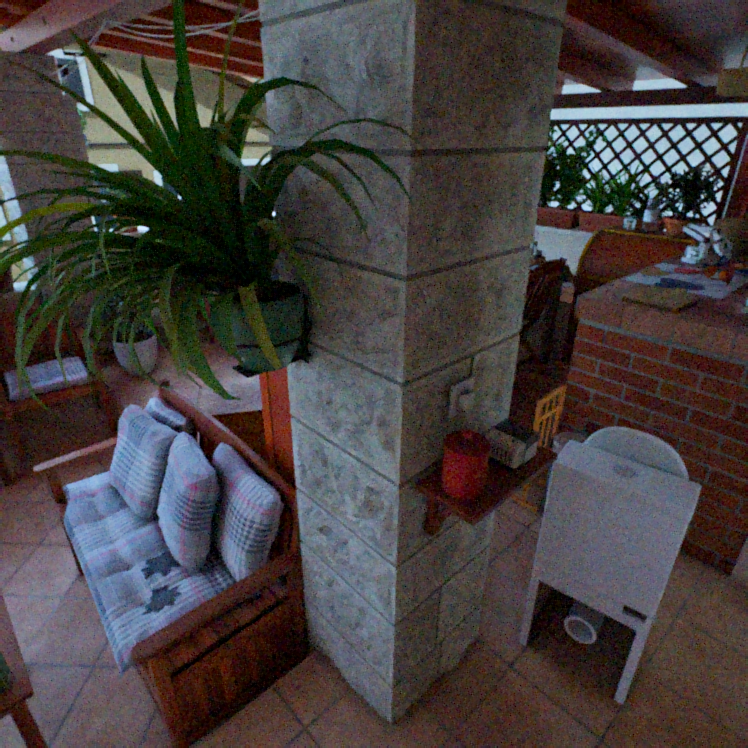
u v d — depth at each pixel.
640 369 2.103
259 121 0.681
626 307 2.065
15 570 2.464
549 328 3.872
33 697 1.912
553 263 3.342
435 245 0.960
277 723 1.563
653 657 1.764
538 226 4.390
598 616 1.658
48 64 3.333
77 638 2.135
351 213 0.988
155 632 1.454
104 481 2.284
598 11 2.350
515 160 1.061
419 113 0.836
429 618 1.493
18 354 0.758
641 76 3.918
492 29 0.886
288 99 1.022
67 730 1.807
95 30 2.523
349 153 0.963
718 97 3.394
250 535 1.690
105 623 1.658
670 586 2.041
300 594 1.804
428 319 1.033
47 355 3.580
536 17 0.966
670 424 2.079
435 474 1.210
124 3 1.990
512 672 1.713
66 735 1.792
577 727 1.555
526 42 0.965
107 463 3.261
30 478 3.118
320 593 1.636
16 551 2.576
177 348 0.784
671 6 2.377
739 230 2.934
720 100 3.391
